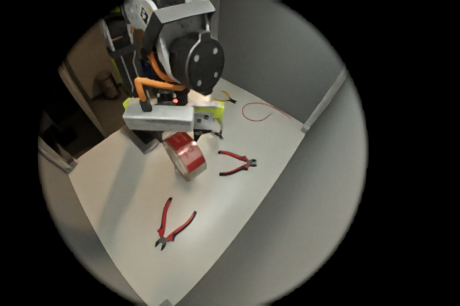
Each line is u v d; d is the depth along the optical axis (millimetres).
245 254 225
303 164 308
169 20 123
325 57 444
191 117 179
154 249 405
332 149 197
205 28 166
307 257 91
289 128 661
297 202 192
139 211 464
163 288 350
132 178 526
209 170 545
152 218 453
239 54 696
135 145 606
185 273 373
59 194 376
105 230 427
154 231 433
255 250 200
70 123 1918
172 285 355
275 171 544
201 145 607
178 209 470
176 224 445
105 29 273
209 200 486
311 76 527
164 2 140
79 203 461
